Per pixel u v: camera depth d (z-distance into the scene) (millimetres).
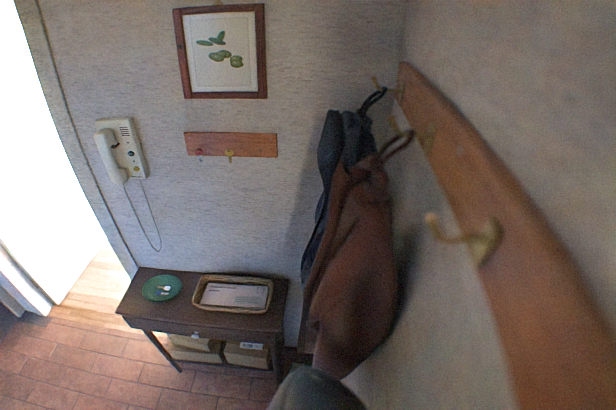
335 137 698
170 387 1602
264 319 1160
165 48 731
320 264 634
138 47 729
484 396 249
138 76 785
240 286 1262
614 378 111
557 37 184
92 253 2390
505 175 257
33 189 1756
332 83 774
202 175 998
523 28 224
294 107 826
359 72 748
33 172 1735
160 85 801
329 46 710
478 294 307
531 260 197
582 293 153
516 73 247
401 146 428
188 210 1104
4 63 1359
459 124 346
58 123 880
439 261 430
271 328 1129
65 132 902
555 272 170
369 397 742
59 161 1965
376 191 467
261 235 1160
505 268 230
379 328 632
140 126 890
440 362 369
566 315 152
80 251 2260
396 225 702
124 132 873
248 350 1463
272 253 1222
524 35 225
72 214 2144
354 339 699
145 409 1476
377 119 830
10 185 1567
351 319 645
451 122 359
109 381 1592
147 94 820
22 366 1586
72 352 1718
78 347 1753
